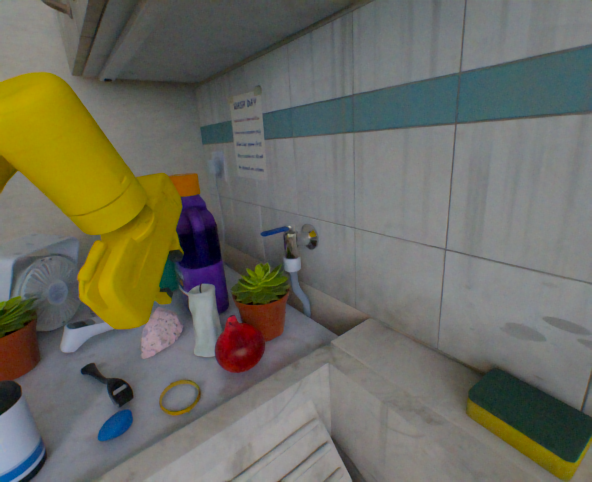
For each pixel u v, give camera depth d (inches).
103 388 18.31
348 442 17.50
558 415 11.84
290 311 25.12
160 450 13.00
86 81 30.03
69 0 18.80
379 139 17.32
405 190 16.74
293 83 21.99
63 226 31.11
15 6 26.23
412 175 16.20
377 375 16.19
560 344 12.59
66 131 9.70
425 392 14.91
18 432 12.83
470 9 12.45
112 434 14.55
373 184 18.38
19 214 28.91
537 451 11.22
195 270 23.49
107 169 11.14
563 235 11.71
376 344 18.59
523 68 11.53
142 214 14.25
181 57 24.41
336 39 18.11
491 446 12.16
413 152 15.86
